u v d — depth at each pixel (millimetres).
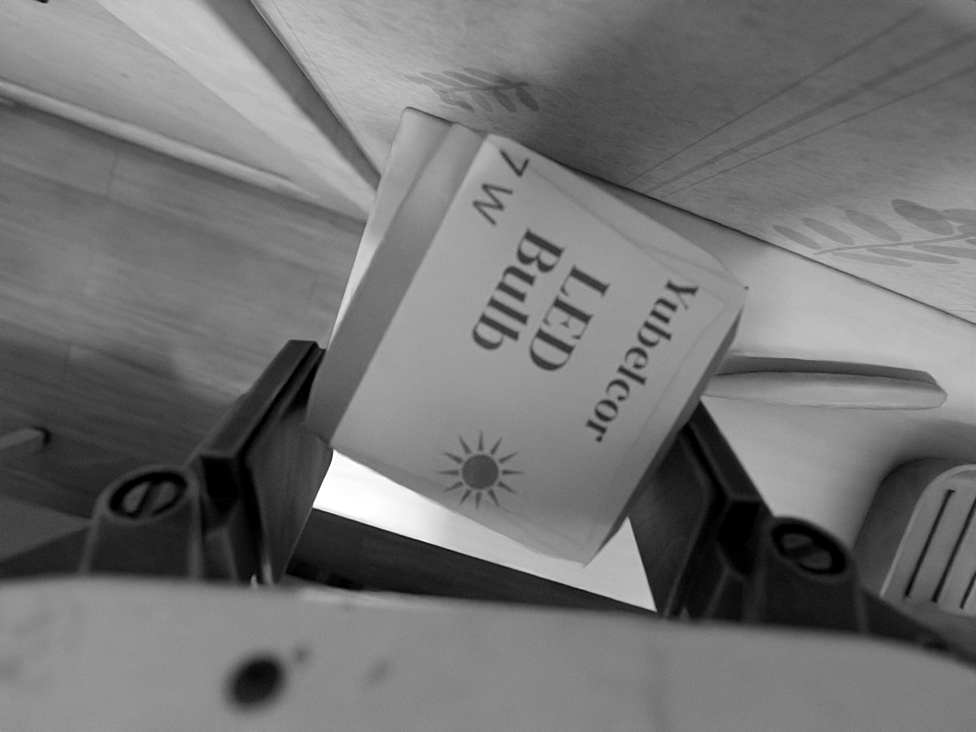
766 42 85
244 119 344
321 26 143
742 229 196
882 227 145
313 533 1209
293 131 245
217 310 1126
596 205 83
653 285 85
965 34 69
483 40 119
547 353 86
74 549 66
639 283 85
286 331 1138
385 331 84
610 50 105
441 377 86
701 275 85
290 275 1120
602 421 88
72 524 946
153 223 1094
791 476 213
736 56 92
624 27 95
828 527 217
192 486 70
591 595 1257
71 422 1150
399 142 189
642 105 124
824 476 214
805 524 73
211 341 1135
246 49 149
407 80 163
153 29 154
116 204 1086
